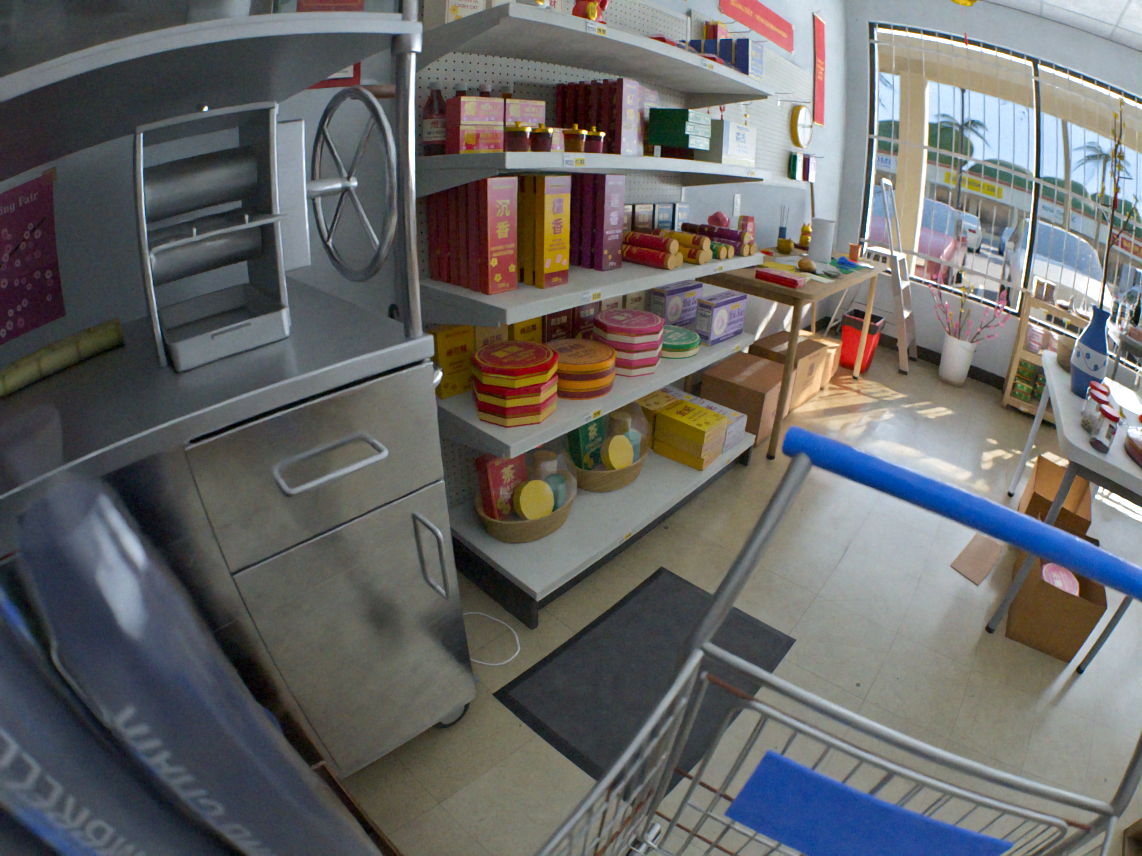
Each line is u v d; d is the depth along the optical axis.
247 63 0.494
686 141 1.441
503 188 1.124
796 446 0.478
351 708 0.800
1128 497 0.860
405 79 0.547
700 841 0.874
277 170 0.667
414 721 0.935
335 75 0.998
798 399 2.737
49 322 0.715
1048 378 1.455
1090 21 1.320
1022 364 2.826
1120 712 0.776
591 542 1.580
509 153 0.966
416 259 0.661
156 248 0.494
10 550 0.330
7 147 0.325
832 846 0.366
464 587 1.596
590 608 1.537
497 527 1.522
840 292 3.949
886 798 0.882
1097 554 0.286
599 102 1.335
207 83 0.532
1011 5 1.844
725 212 2.446
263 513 0.594
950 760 0.300
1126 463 0.856
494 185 1.105
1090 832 0.165
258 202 0.714
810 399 2.871
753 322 3.051
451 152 1.144
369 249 1.282
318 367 0.610
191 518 0.530
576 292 1.239
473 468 1.729
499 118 1.157
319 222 0.960
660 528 1.877
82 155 0.646
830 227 2.482
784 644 1.377
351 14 0.456
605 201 1.365
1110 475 0.869
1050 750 0.807
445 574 0.813
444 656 0.937
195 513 0.533
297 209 0.716
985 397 3.020
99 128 0.524
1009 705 1.015
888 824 0.313
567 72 1.430
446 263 1.289
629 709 1.205
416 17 0.516
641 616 1.493
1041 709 0.952
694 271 1.578
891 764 0.315
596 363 1.445
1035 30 1.837
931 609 1.435
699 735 1.126
